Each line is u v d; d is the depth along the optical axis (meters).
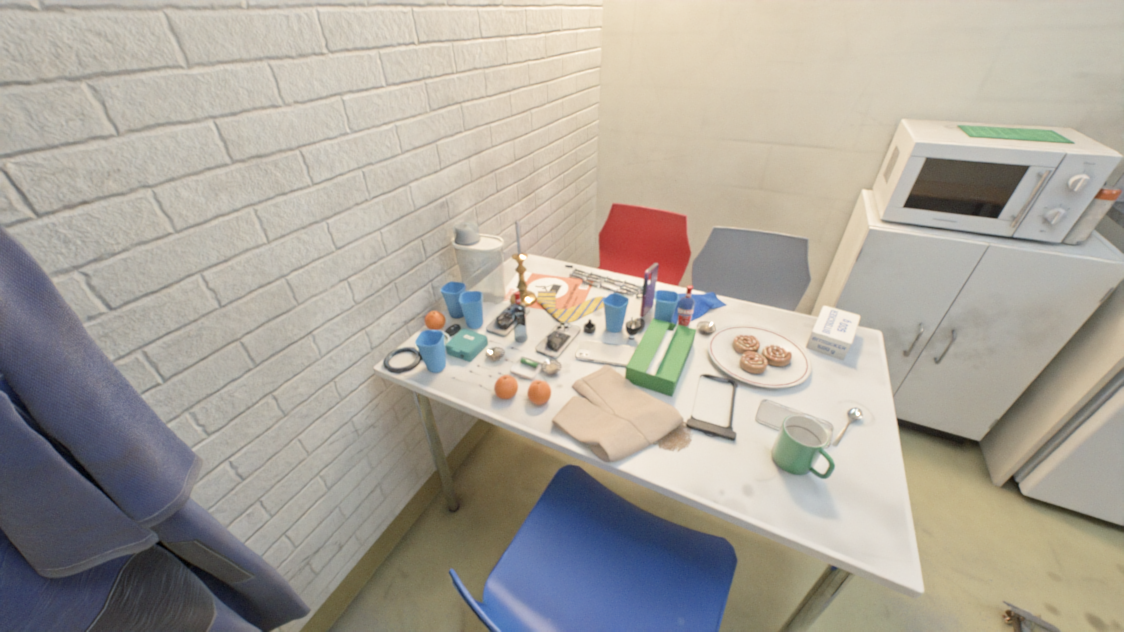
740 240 1.622
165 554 0.717
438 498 1.608
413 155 1.108
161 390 0.739
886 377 1.042
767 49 1.654
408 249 1.177
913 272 1.452
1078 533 1.436
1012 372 1.474
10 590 0.524
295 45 0.790
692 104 1.874
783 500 0.790
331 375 1.053
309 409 1.020
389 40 0.961
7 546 0.538
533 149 1.626
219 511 0.886
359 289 1.062
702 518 1.515
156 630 0.691
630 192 2.224
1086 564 1.357
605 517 1.058
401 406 1.319
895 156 1.490
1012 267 1.322
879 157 1.671
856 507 0.775
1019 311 1.373
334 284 0.994
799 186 1.852
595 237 2.469
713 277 1.715
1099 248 1.274
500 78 1.344
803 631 0.944
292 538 1.073
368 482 1.272
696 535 1.014
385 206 1.069
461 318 1.298
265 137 0.784
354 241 1.013
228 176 0.747
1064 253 1.262
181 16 0.640
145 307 0.690
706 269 1.705
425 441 1.480
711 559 0.956
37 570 0.551
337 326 1.032
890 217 1.440
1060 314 1.329
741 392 1.015
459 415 1.636
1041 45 1.337
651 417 0.926
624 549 0.998
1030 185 1.242
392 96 1.006
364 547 1.332
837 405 0.974
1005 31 1.356
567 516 1.055
